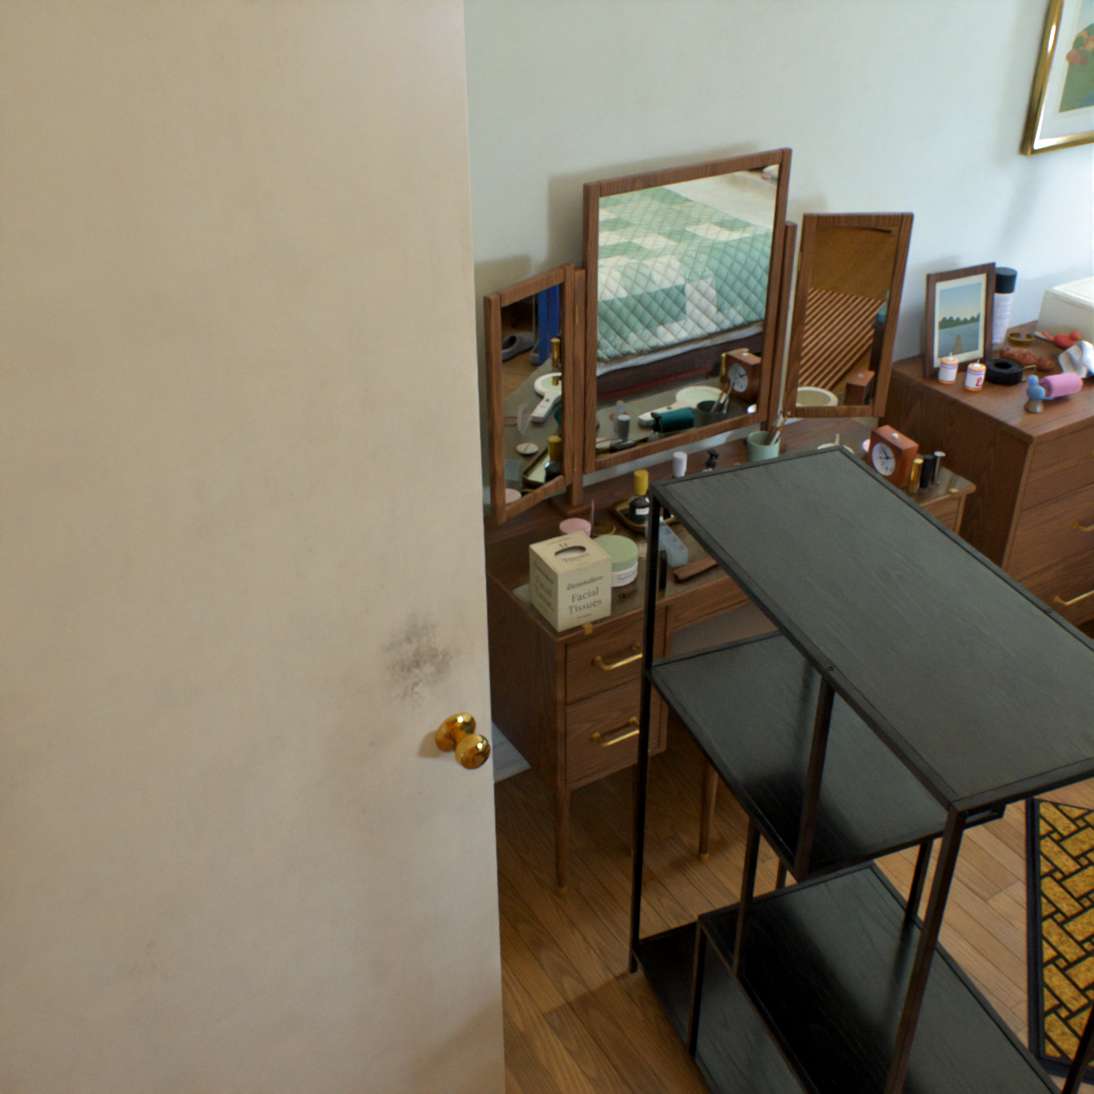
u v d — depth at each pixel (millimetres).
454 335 1441
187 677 1446
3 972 1488
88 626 1343
